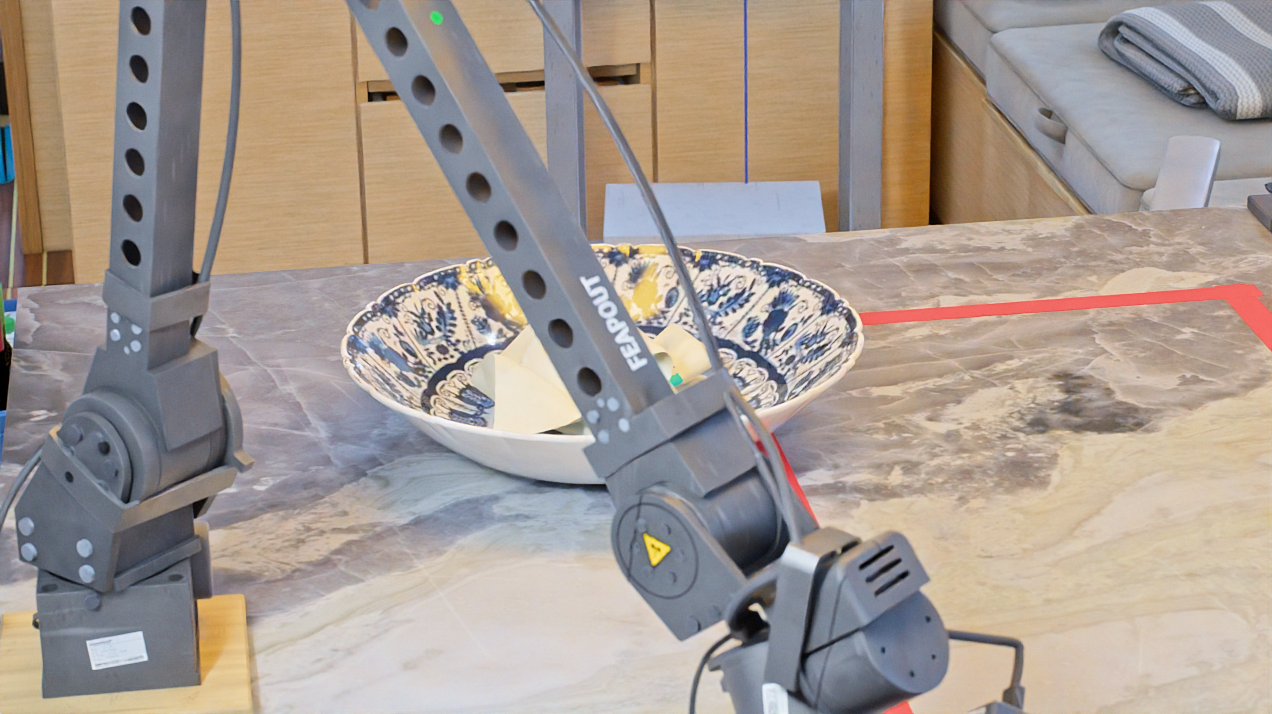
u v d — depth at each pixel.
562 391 2.100
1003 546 1.979
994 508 2.031
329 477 2.095
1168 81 4.009
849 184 4.464
